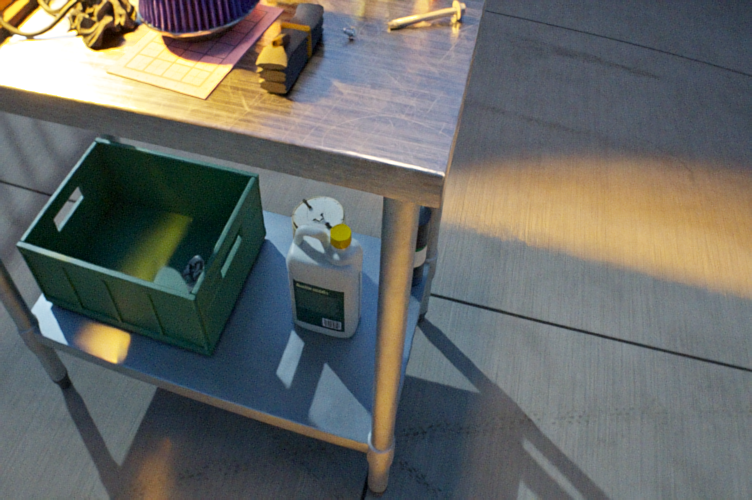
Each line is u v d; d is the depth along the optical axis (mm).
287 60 581
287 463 1213
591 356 1400
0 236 1561
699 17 2534
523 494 1186
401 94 602
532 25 2365
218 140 573
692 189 1790
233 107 580
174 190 1268
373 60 639
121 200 1342
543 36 2314
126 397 1285
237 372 1095
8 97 612
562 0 2523
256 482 1183
